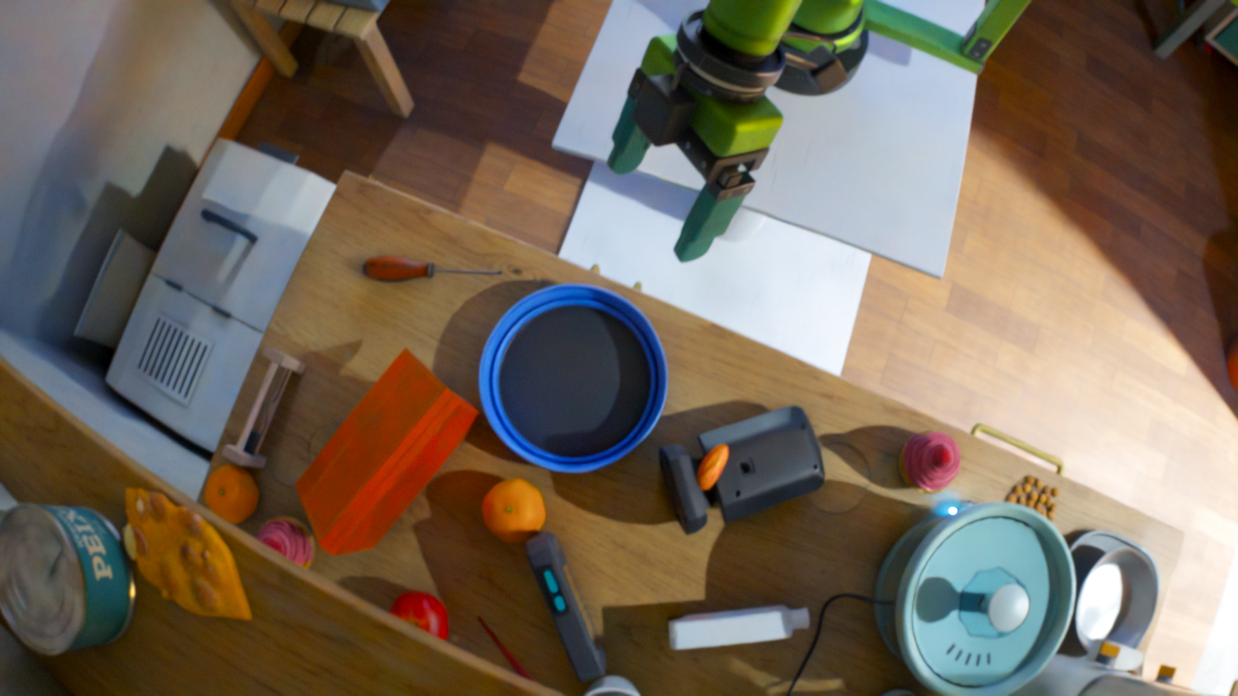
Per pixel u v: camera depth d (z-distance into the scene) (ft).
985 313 5.386
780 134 3.179
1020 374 5.303
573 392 2.585
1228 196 5.657
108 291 4.293
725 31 1.454
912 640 2.105
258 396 2.414
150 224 4.970
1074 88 5.790
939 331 5.355
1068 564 2.127
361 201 2.724
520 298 2.662
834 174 3.149
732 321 5.303
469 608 2.464
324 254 2.685
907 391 5.271
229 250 4.045
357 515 2.122
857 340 5.334
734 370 2.625
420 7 5.806
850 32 2.918
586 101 3.195
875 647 2.449
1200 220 5.593
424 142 5.573
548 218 5.469
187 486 3.127
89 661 1.045
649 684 2.424
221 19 4.743
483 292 2.665
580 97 3.198
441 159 5.548
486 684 1.069
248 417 2.402
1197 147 5.741
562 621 2.212
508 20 5.781
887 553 2.512
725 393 2.610
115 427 3.336
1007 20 2.617
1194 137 5.761
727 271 5.368
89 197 4.165
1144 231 5.550
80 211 4.123
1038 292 5.425
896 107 3.218
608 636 2.454
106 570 1.000
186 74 4.658
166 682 1.048
